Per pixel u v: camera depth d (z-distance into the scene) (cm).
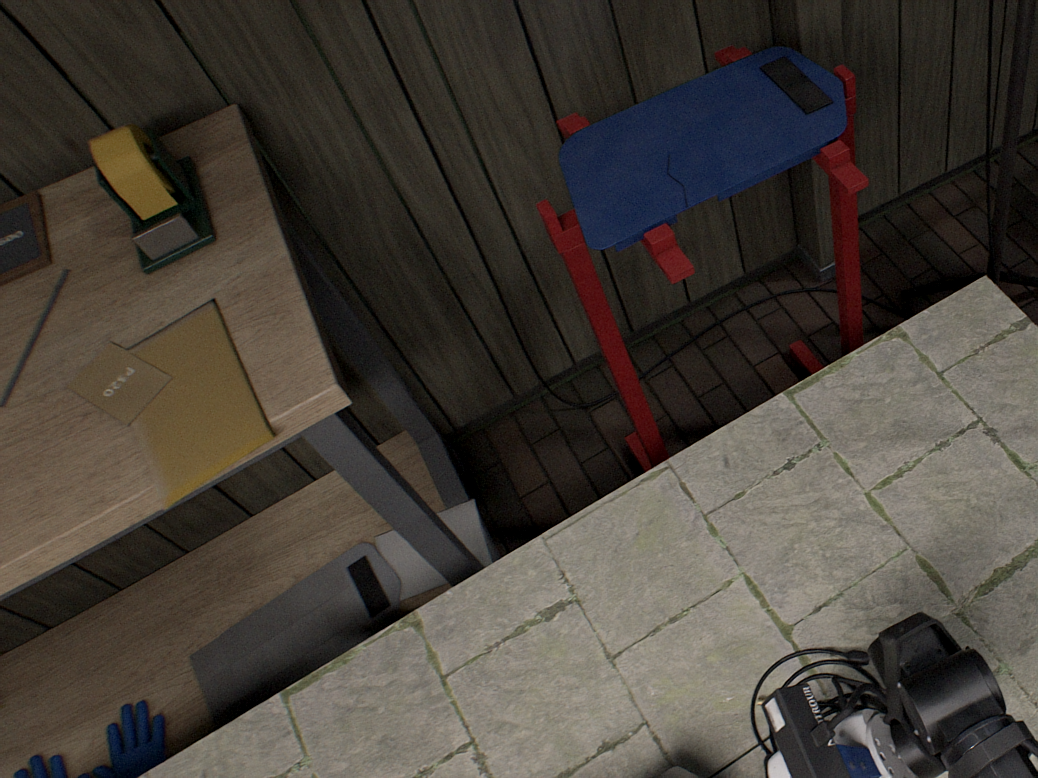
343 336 143.1
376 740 87.9
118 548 151.7
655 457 153.7
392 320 158.1
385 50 117.3
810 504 103.3
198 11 104.1
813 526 101.9
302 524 161.1
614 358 130.0
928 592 98.0
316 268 131.5
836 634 95.4
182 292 95.6
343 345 144.4
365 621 150.1
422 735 88.4
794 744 62.3
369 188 137.3
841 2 169.7
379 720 89.0
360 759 86.8
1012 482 105.1
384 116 130.5
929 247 219.7
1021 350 114.9
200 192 102.8
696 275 200.7
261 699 142.0
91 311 94.1
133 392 87.8
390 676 91.5
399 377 160.8
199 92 110.9
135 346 91.2
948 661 62.4
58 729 139.0
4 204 102.2
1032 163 235.9
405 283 154.4
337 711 89.2
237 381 88.9
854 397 110.8
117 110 105.9
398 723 88.9
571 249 110.8
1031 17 138.7
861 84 189.0
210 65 109.4
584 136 112.2
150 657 146.4
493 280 158.7
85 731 139.0
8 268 96.3
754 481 104.7
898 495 104.0
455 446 189.9
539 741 88.6
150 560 158.2
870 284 213.3
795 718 63.2
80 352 91.0
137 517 83.5
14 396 87.7
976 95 213.8
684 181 107.8
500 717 89.7
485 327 173.4
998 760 58.3
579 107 151.7
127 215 102.2
